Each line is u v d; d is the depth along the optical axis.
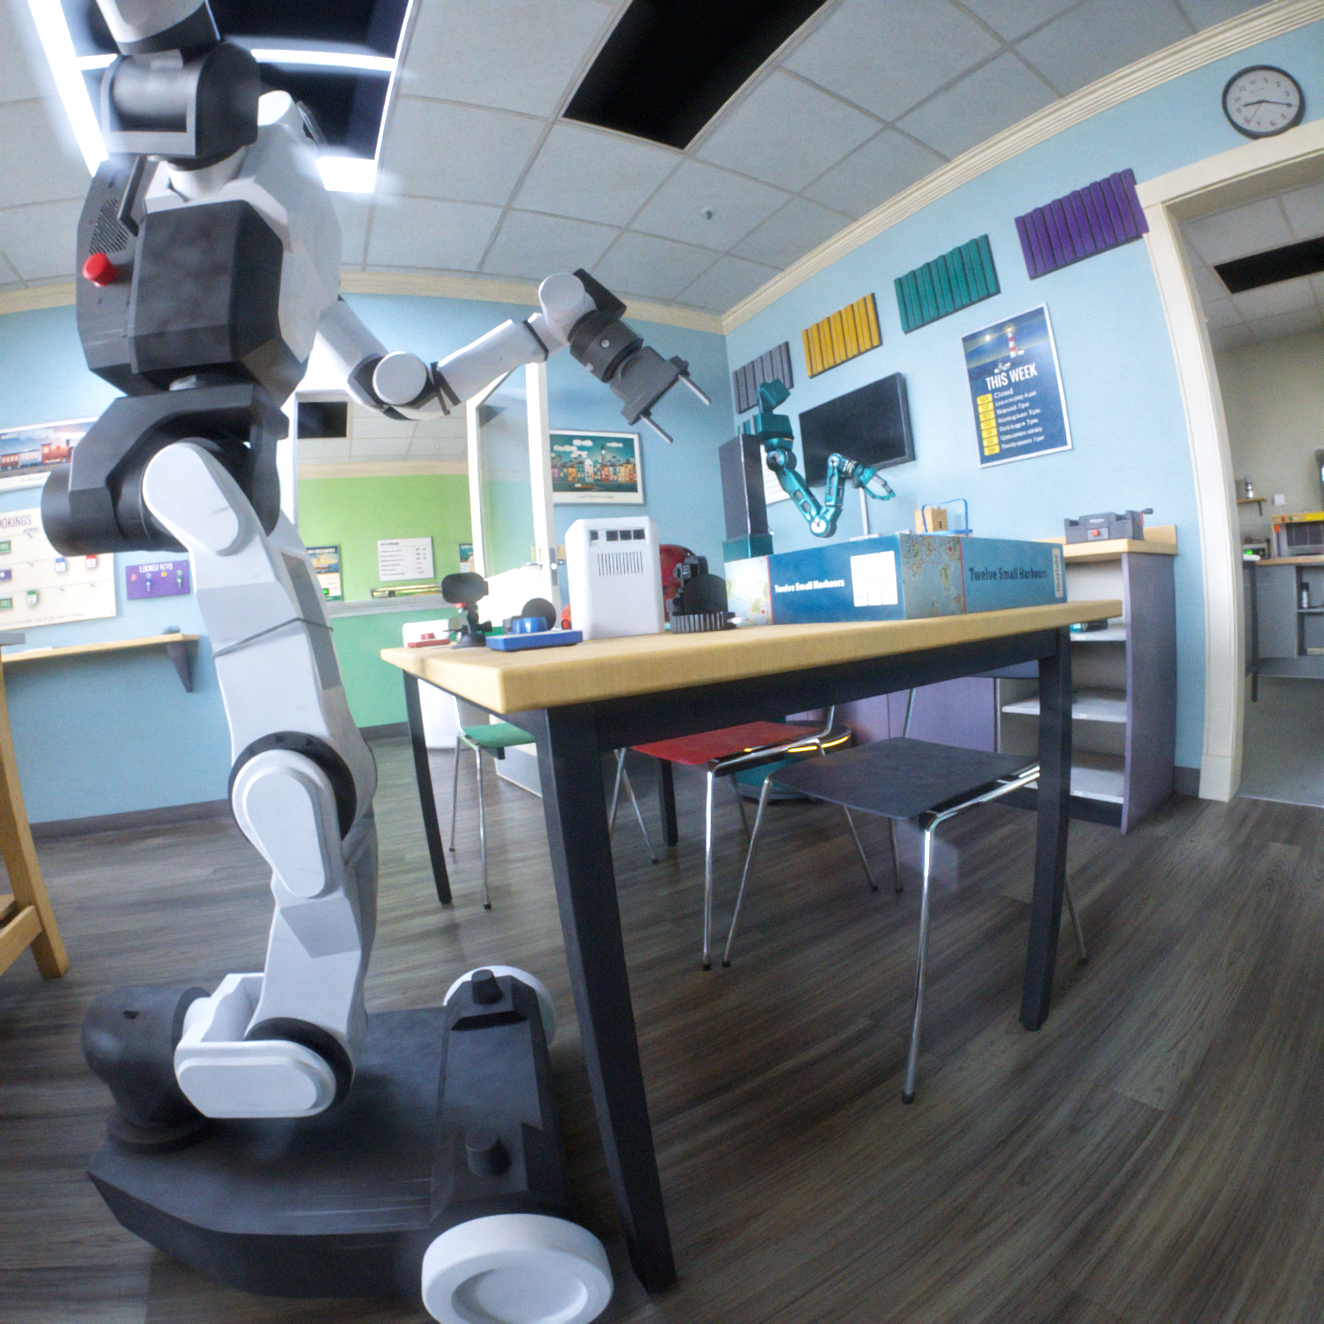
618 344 0.810
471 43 1.388
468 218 2.398
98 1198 0.469
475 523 3.048
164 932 1.344
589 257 2.907
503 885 1.769
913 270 2.508
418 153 1.885
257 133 0.419
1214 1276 0.340
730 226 2.716
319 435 4.962
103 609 2.151
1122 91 1.448
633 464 3.553
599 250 2.850
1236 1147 0.501
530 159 2.057
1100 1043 0.807
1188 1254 0.385
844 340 2.967
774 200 2.500
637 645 0.501
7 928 0.858
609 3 1.307
